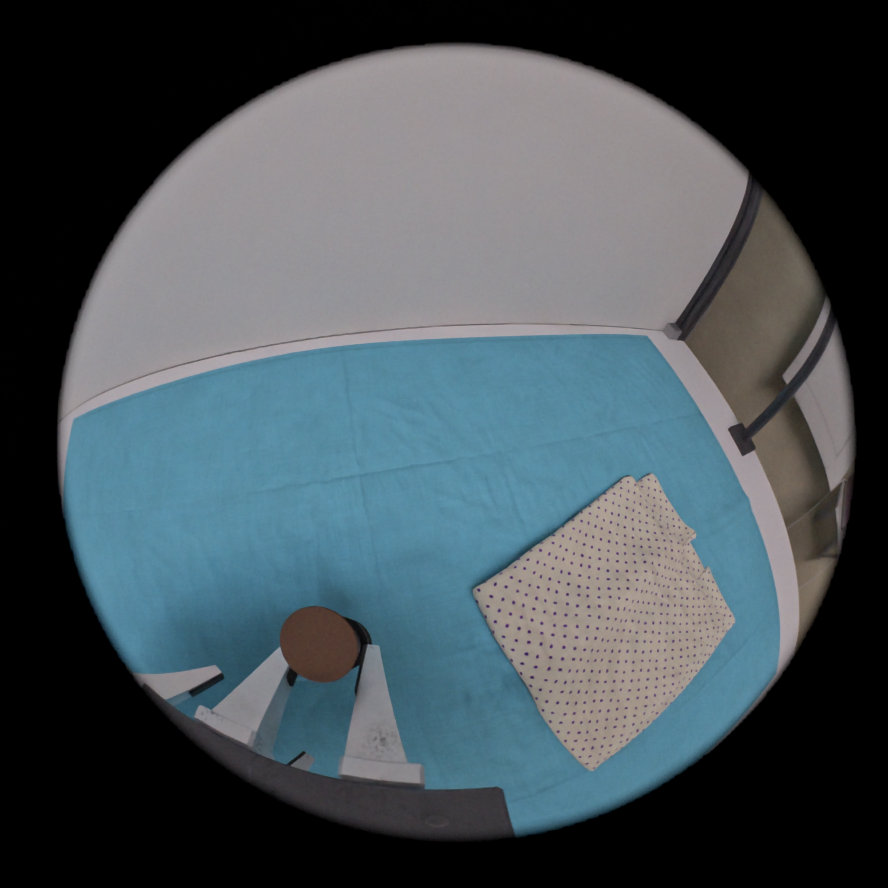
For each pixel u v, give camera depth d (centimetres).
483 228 35.2
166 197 15.9
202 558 24.9
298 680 21.5
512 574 27.7
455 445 36.7
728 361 93.6
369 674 12.2
